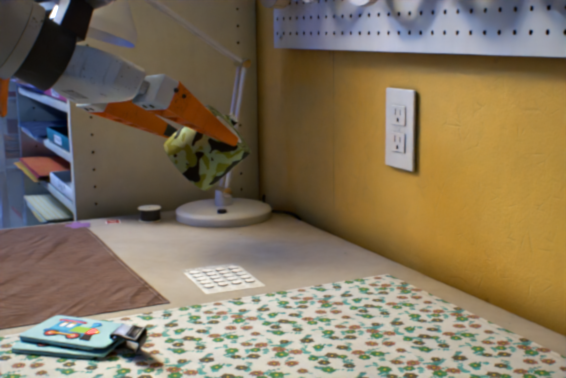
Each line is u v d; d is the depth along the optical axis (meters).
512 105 0.962
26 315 0.968
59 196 1.642
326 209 1.400
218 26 1.552
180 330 0.914
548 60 0.903
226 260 1.194
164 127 0.736
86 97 0.653
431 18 1.043
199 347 0.864
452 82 1.059
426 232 1.141
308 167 1.446
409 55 1.139
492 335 0.889
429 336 0.888
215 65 1.561
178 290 1.058
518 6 0.900
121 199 1.523
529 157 0.944
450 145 1.075
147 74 1.507
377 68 1.216
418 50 1.075
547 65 0.905
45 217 1.793
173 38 1.517
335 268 1.148
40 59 0.606
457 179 1.068
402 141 1.158
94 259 1.204
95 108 0.704
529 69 0.931
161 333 0.906
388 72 1.190
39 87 0.628
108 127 1.491
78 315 0.966
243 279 1.100
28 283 1.092
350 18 1.221
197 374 0.796
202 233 1.355
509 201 0.982
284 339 0.884
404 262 1.198
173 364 0.821
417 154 1.144
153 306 0.997
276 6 1.340
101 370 0.808
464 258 1.070
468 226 1.056
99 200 1.505
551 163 0.914
